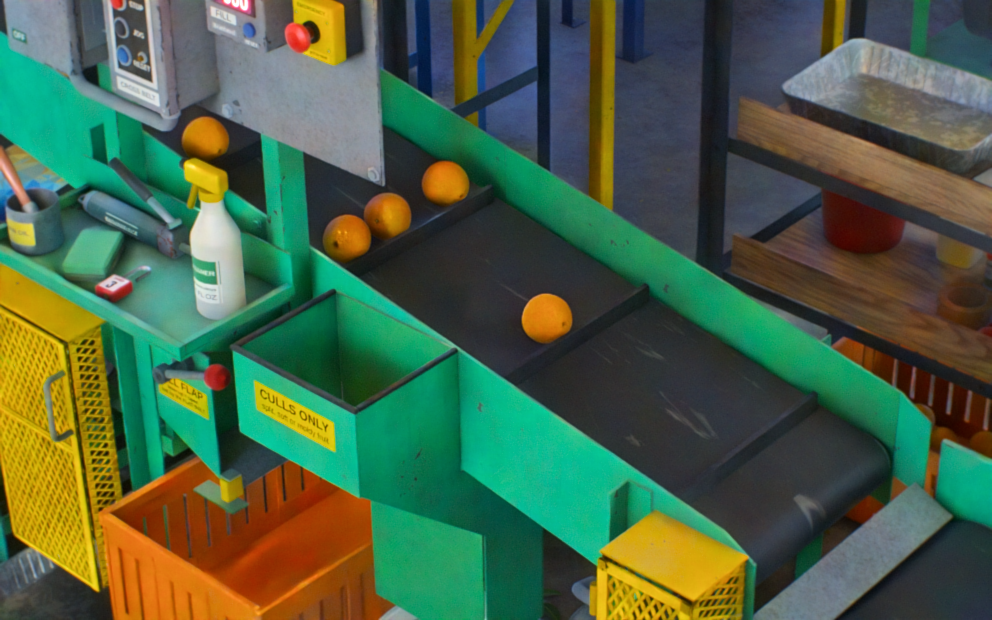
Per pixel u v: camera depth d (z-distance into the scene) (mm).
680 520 2996
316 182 3582
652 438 3202
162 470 3866
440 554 3481
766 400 3297
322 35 2908
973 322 4198
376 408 3071
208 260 3188
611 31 5203
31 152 3742
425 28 5594
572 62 6358
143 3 3069
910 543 3180
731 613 3004
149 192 3386
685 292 3431
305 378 3322
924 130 4263
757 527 3085
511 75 6293
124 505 3775
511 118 6070
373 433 3086
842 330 4297
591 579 3544
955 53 3913
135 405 3811
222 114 3227
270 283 3323
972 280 4375
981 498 3225
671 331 3396
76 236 3454
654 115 6074
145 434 3855
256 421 3214
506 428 3170
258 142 3605
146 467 3887
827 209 4464
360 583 3979
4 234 3452
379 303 3252
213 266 3192
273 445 3210
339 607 3685
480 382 3167
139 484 3889
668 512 3006
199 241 3179
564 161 5859
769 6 6669
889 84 4431
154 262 3384
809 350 3302
